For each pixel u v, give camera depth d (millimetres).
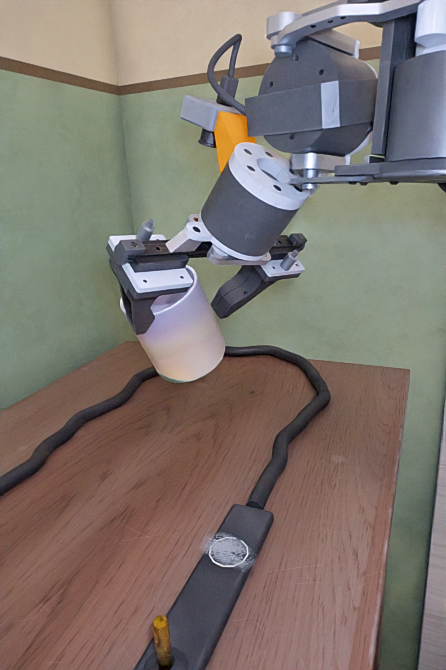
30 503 392
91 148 696
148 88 725
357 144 278
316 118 248
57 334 661
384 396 544
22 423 527
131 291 298
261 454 444
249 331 782
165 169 755
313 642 263
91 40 679
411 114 207
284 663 253
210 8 656
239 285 413
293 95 254
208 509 374
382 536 337
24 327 606
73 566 325
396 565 805
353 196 655
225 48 304
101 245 735
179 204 763
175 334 389
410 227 638
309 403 508
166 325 382
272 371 630
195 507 377
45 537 353
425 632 804
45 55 604
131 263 298
